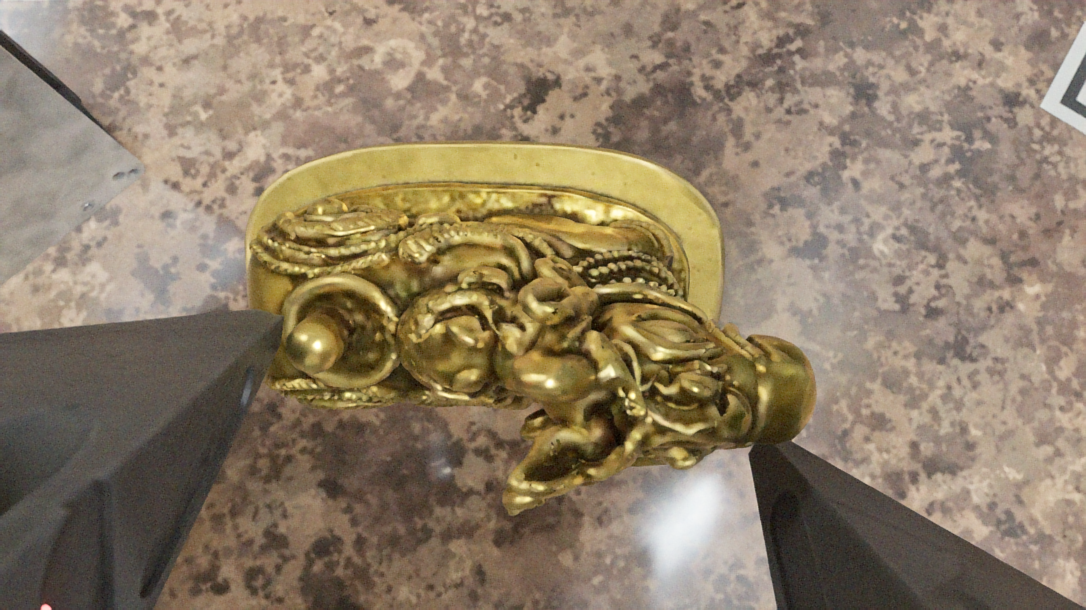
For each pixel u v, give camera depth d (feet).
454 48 0.897
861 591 0.271
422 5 0.905
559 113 0.891
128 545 0.210
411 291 0.350
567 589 0.784
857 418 0.847
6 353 0.230
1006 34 0.964
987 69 0.951
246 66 0.870
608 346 0.262
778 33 0.937
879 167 0.912
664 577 0.795
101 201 0.815
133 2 0.874
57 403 0.210
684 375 0.267
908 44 0.949
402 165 0.432
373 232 0.364
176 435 0.228
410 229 0.364
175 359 0.261
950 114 0.934
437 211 0.419
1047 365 0.879
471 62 0.895
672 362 0.276
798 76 0.928
